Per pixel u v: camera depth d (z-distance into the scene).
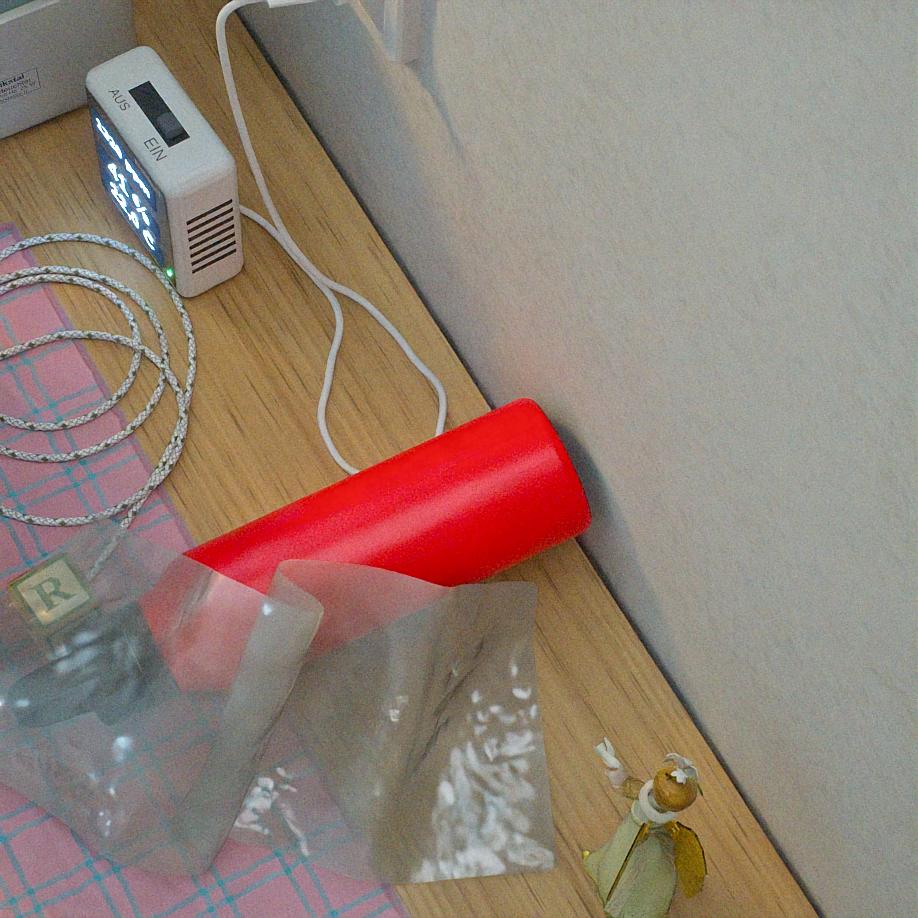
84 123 1.203
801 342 0.772
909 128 0.640
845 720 0.897
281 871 1.023
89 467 1.110
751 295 0.792
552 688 1.071
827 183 0.701
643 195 0.841
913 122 0.636
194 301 1.157
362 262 1.173
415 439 1.127
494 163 0.977
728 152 0.756
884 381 0.728
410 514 1.015
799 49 0.678
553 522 1.030
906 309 0.691
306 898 1.018
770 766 1.007
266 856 1.026
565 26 0.835
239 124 1.041
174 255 1.115
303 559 1.008
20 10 1.106
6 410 1.122
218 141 1.074
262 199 1.187
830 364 0.759
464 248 1.071
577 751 1.058
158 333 1.143
